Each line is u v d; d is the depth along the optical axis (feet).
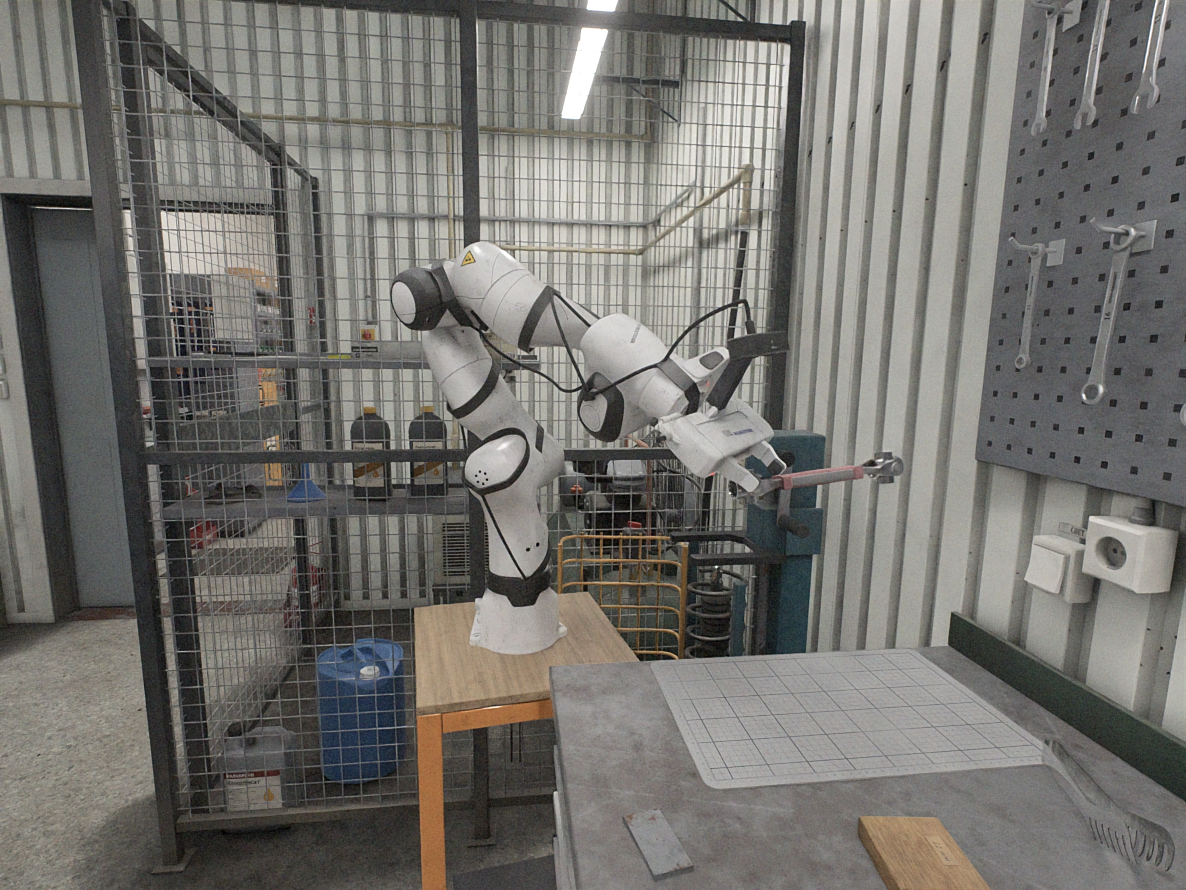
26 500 10.271
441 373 3.711
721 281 7.388
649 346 2.772
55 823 6.133
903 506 4.087
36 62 9.382
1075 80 2.688
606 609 6.362
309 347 10.481
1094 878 1.947
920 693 2.997
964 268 3.535
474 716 3.284
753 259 6.429
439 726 3.234
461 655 3.736
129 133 5.132
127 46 5.035
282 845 5.893
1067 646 2.866
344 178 10.184
